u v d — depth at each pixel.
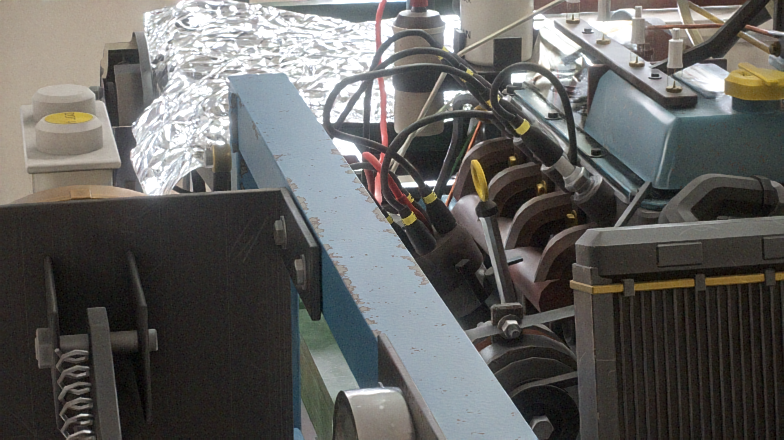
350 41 2.897
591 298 1.433
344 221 1.027
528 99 1.974
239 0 3.362
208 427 1.126
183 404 1.119
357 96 1.876
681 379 1.451
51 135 1.242
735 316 1.457
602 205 1.679
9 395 1.097
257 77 1.346
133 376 1.108
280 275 1.108
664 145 1.637
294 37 2.945
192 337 1.109
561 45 2.990
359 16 3.364
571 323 1.837
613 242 1.432
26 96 4.184
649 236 1.439
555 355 1.602
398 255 0.972
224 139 2.562
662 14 4.449
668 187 1.633
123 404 1.092
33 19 4.141
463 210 1.961
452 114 1.781
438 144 2.573
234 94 1.314
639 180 1.692
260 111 1.254
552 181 1.860
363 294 0.917
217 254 1.098
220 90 2.692
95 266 1.086
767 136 1.646
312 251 0.998
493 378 0.815
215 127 2.580
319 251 0.999
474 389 0.804
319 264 1.001
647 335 1.445
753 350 1.459
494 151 1.967
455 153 2.110
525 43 2.145
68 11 4.150
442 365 0.830
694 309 1.451
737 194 1.543
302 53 2.871
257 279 1.106
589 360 1.448
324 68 2.772
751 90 1.635
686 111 1.656
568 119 1.665
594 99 1.812
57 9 4.145
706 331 1.453
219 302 1.106
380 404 0.774
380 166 1.780
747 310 1.459
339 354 2.232
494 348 1.608
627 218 1.574
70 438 0.956
